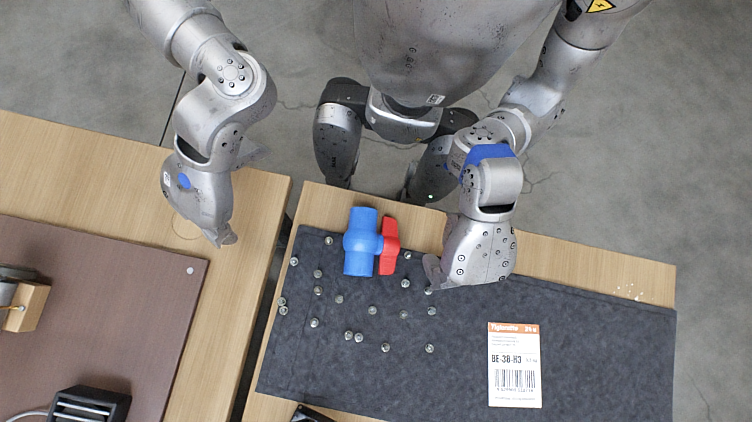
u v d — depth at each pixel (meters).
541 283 0.579
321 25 1.527
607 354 0.567
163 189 0.428
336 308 0.551
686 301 1.429
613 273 0.595
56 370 0.504
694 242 1.473
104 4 1.478
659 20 1.645
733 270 1.464
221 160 0.372
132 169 0.571
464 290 0.569
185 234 0.559
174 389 0.521
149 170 0.572
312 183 0.586
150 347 0.518
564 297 0.578
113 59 1.440
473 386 0.546
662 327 0.578
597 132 1.529
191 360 0.529
